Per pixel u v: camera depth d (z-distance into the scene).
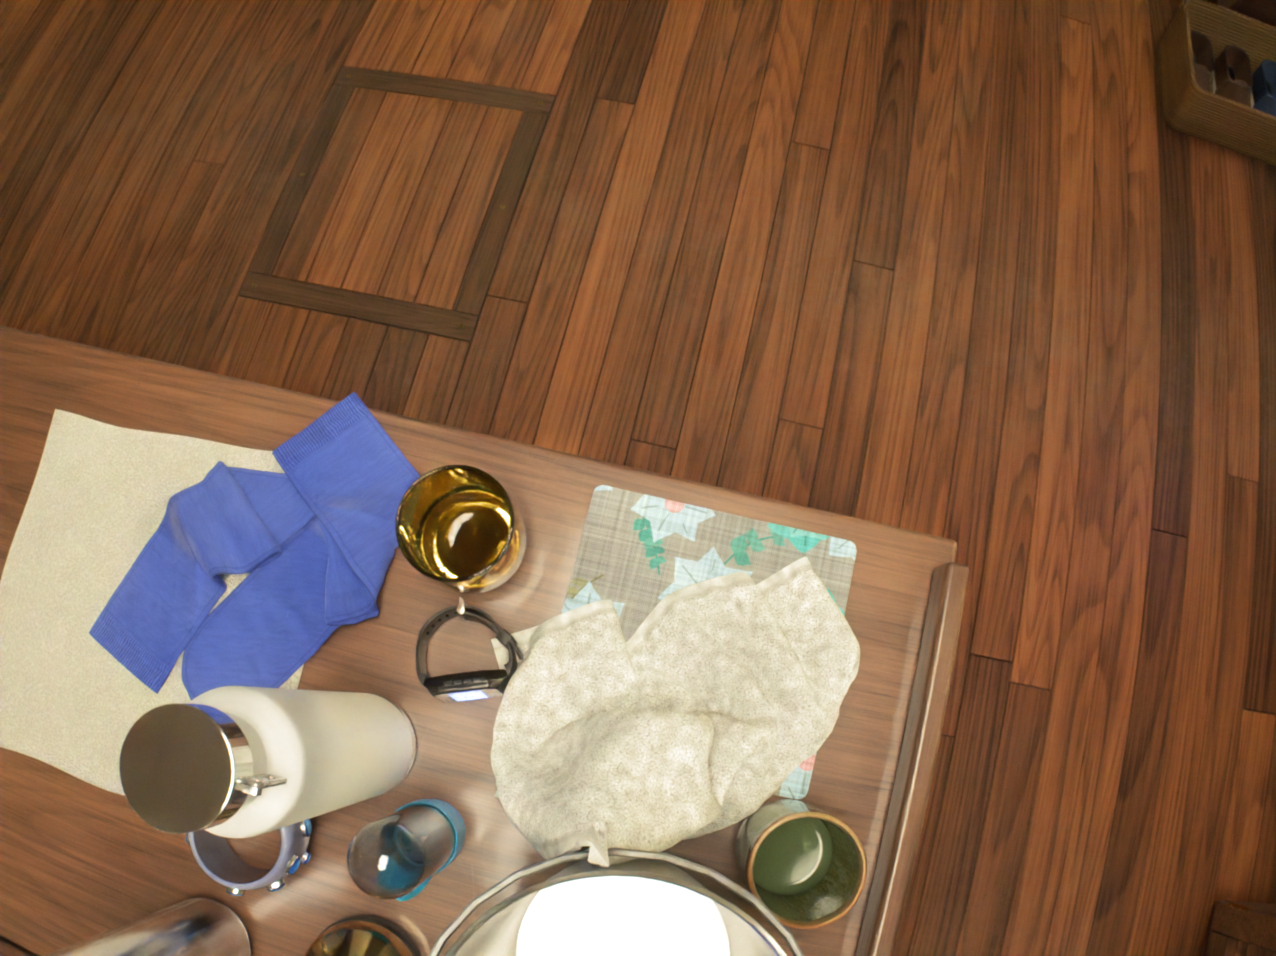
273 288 1.649
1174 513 1.544
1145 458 1.572
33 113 1.780
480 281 1.652
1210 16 1.729
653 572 0.623
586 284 1.651
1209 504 1.549
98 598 0.612
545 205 1.696
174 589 0.612
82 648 0.602
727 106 1.763
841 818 0.581
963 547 1.526
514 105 1.761
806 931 0.560
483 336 1.622
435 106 1.761
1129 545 1.528
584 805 0.443
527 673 0.576
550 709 0.581
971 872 1.379
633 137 1.740
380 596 0.619
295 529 0.625
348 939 0.522
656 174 1.718
